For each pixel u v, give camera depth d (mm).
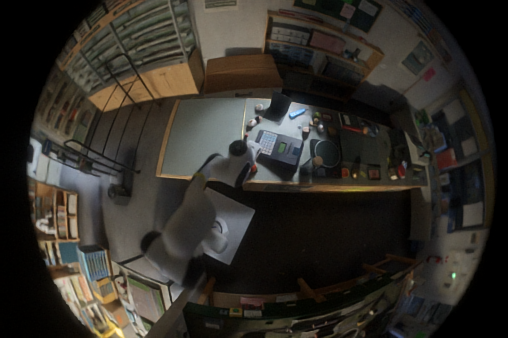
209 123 976
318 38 1207
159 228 1580
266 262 1627
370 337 630
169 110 1974
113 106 1762
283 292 1535
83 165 846
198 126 964
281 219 1767
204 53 1614
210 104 1014
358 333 681
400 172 868
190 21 998
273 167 944
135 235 1495
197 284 301
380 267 1678
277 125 1016
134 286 686
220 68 1286
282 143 935
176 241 284
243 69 1300
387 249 1762
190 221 327
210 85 1218
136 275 743
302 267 1640
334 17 913
